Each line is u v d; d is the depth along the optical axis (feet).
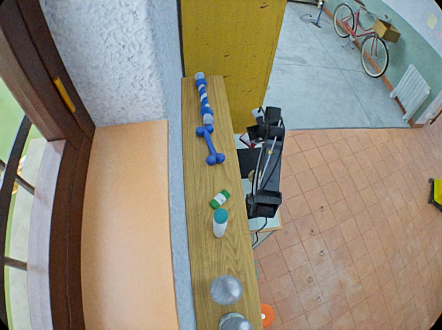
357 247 5.923
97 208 1.147
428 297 4.724
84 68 1.001
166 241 1.089
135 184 1.228
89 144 1.292
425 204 6.580
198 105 2.867
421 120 8.072
